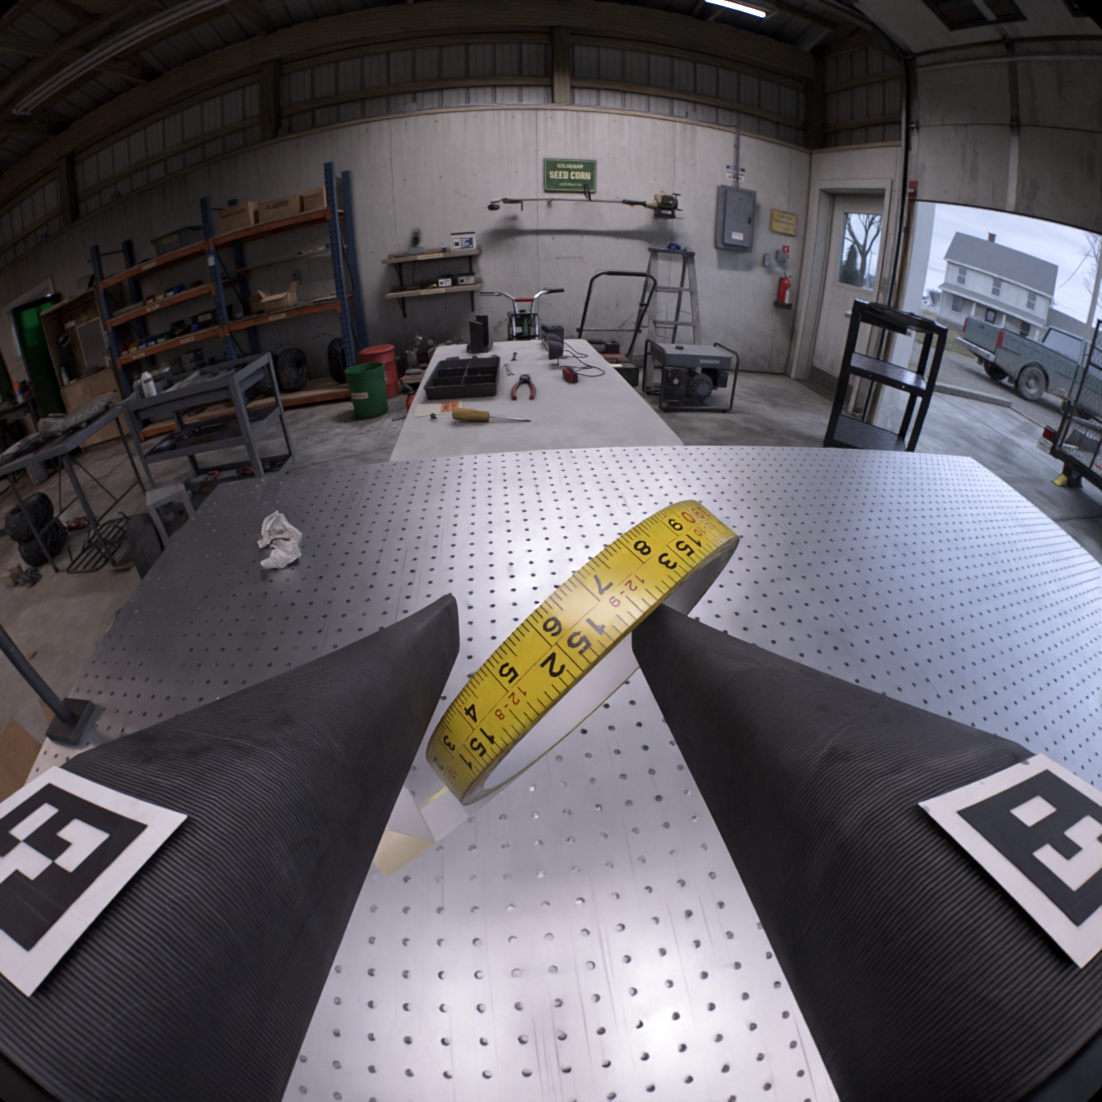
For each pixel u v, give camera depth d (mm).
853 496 746
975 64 934
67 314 2746
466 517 684
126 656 444
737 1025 193
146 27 853
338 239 2804
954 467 896
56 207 2187
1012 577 550
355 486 771
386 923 261
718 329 4118
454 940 255
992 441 3468
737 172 3124
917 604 515
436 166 2971
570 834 324
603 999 221
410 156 2879
